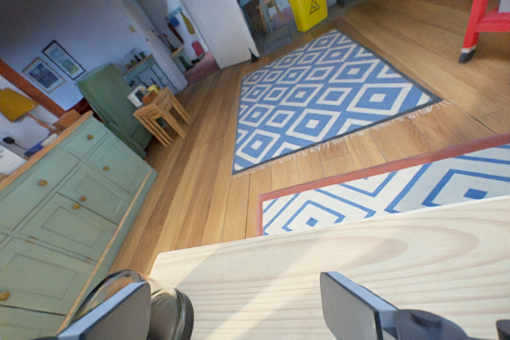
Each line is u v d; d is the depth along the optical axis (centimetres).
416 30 168.0
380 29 197.8
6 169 121.6
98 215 153.1
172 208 163.8
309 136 143.1
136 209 182.9
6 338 102.9
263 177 138.3
